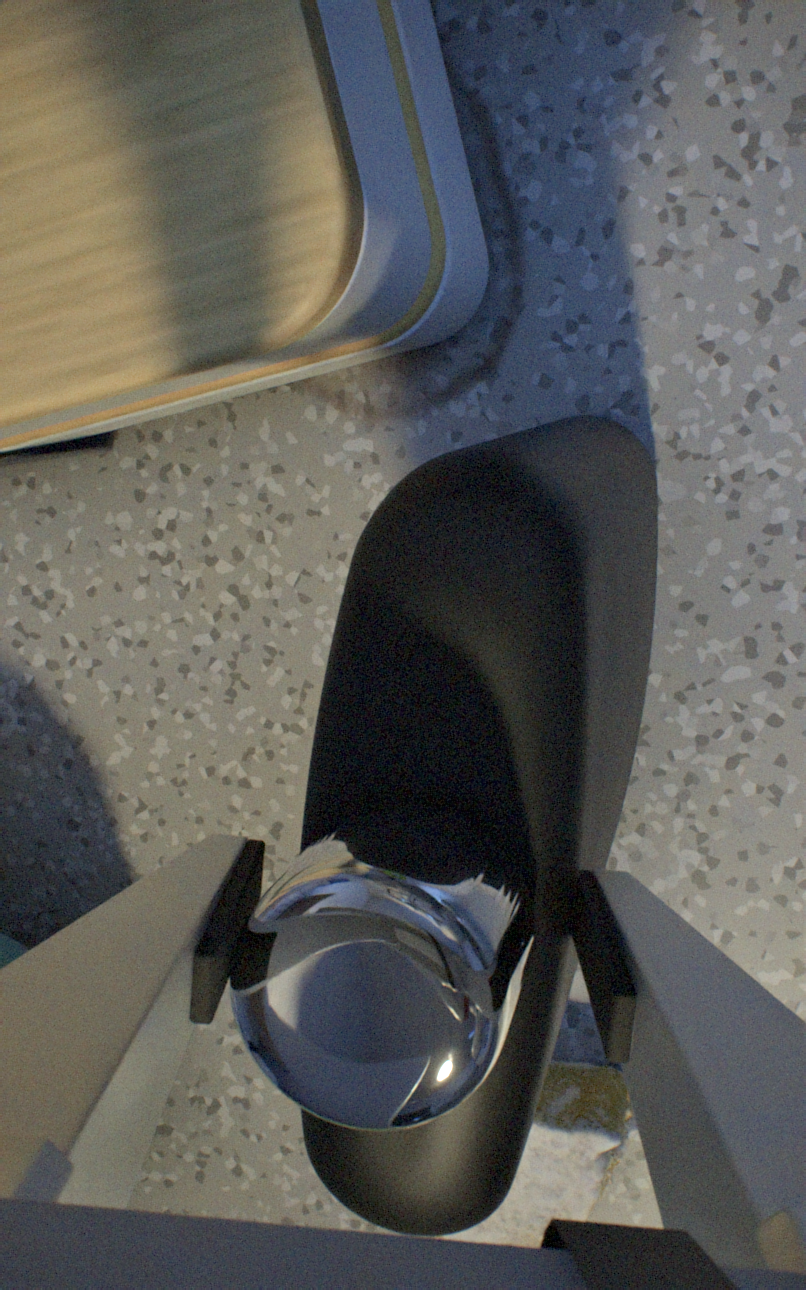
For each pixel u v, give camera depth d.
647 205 0.220
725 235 0.218
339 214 0.138
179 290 0.144
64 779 0.273
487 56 0.222
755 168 0.215
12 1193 0.062
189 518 0.253
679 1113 0.090
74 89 0.142
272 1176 0.279
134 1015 0.089
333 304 0.145
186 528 0.254
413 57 0.189
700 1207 0.082
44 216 0.146
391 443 0.240
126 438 0.253
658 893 0.244
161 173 0.142
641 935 0.118
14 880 0.281
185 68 0.139
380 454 0.241
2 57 0.144
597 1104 0.240
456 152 0.211
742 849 0.238
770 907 0.239
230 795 0.263
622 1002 0.108
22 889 0.281
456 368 0.234
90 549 0.260
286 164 0.138
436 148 0.192
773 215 0.215
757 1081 0.088
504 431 0.234
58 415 0.181
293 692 0.255
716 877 0.241
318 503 0.246
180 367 0.146
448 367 0.234
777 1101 0.085
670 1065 0.094
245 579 0.253
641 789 0.241
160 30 0.139
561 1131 0.236
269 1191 0.280
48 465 0.246
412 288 0.179
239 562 0.252
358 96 0.154
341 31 0.153
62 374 0.150
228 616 0.255
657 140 0.218
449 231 0.189
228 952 0.116
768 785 0.235
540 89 0.221
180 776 0.265
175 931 0.107
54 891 0.279
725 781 0.237
